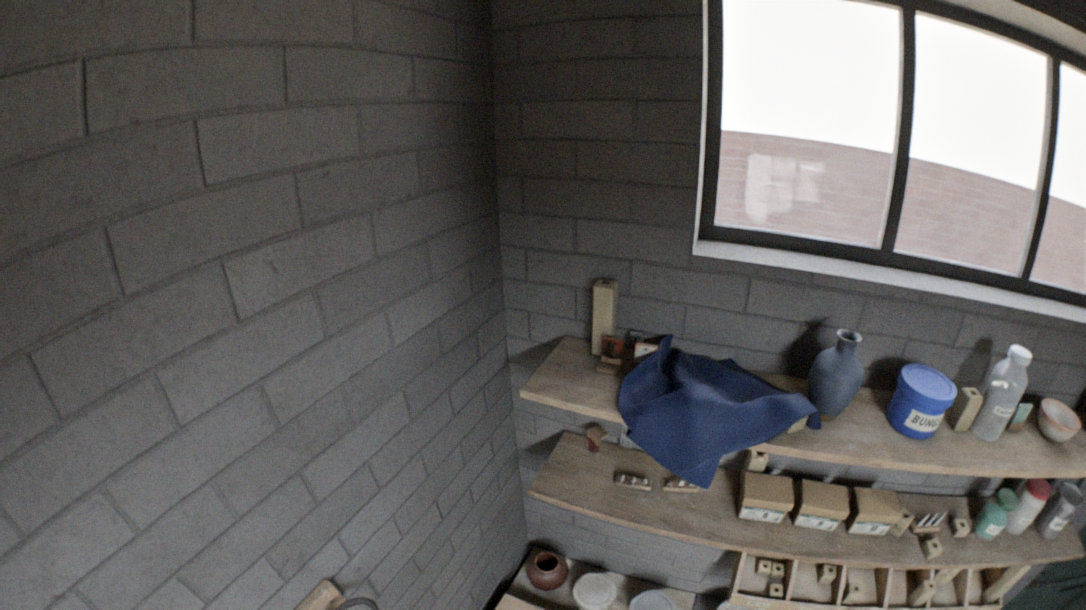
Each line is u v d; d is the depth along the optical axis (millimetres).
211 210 305
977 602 510
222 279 328
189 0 215
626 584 1121
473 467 873
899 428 500
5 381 111
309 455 452
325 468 478
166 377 272
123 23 165
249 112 321
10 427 109
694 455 562
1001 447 403
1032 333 440
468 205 729
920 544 518
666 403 592
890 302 573
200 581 273
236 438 349
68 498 152
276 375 403
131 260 232
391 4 454
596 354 782
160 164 244
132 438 231
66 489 152
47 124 130
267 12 299
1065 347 400
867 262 670
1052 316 408
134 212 228
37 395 141
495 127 761
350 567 517
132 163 217
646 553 1067
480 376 856
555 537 1209
